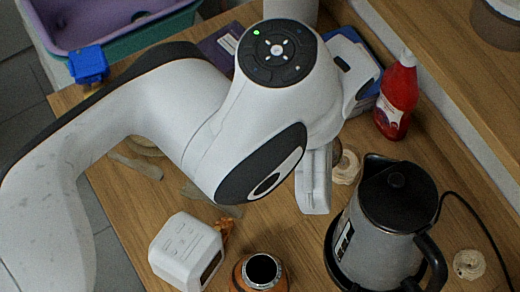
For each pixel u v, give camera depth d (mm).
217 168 583
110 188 1179
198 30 1295
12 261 450
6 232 459
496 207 1095
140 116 610
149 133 624
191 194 1161
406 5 725
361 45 1202
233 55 1237
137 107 600
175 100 590
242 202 620
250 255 1027
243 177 584
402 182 890
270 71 534
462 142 1116
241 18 1301
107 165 1195
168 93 592
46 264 463
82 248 487
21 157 523
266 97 543
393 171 919
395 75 1047
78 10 1829
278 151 583
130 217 1157
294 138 585
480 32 700
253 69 537
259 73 536
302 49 534
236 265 1047
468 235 1121
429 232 940
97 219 2163
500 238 1117
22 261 454
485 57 697
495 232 1121
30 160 517
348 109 673
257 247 1128
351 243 986
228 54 1239
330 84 575
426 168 1168
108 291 2076
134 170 1189
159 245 1034
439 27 713
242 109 557
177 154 607
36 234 466
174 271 1026
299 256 1120
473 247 1113
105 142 591
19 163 518
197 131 587
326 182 738
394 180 891
